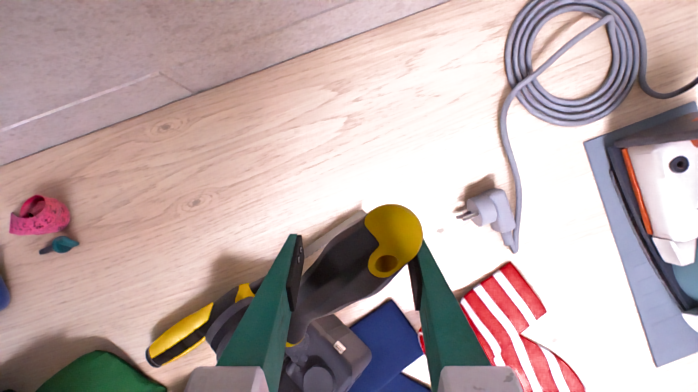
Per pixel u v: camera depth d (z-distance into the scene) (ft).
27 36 0.771
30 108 1.079
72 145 1.431
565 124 1.470
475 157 1.486
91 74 1.016
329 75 1.449
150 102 1.368
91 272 1.462
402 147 1.474
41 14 0.723
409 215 0.457
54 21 0.756
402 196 1.486
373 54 1.450
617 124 1.498
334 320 1.289
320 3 1.107
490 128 1.482
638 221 1.467
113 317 1.475
